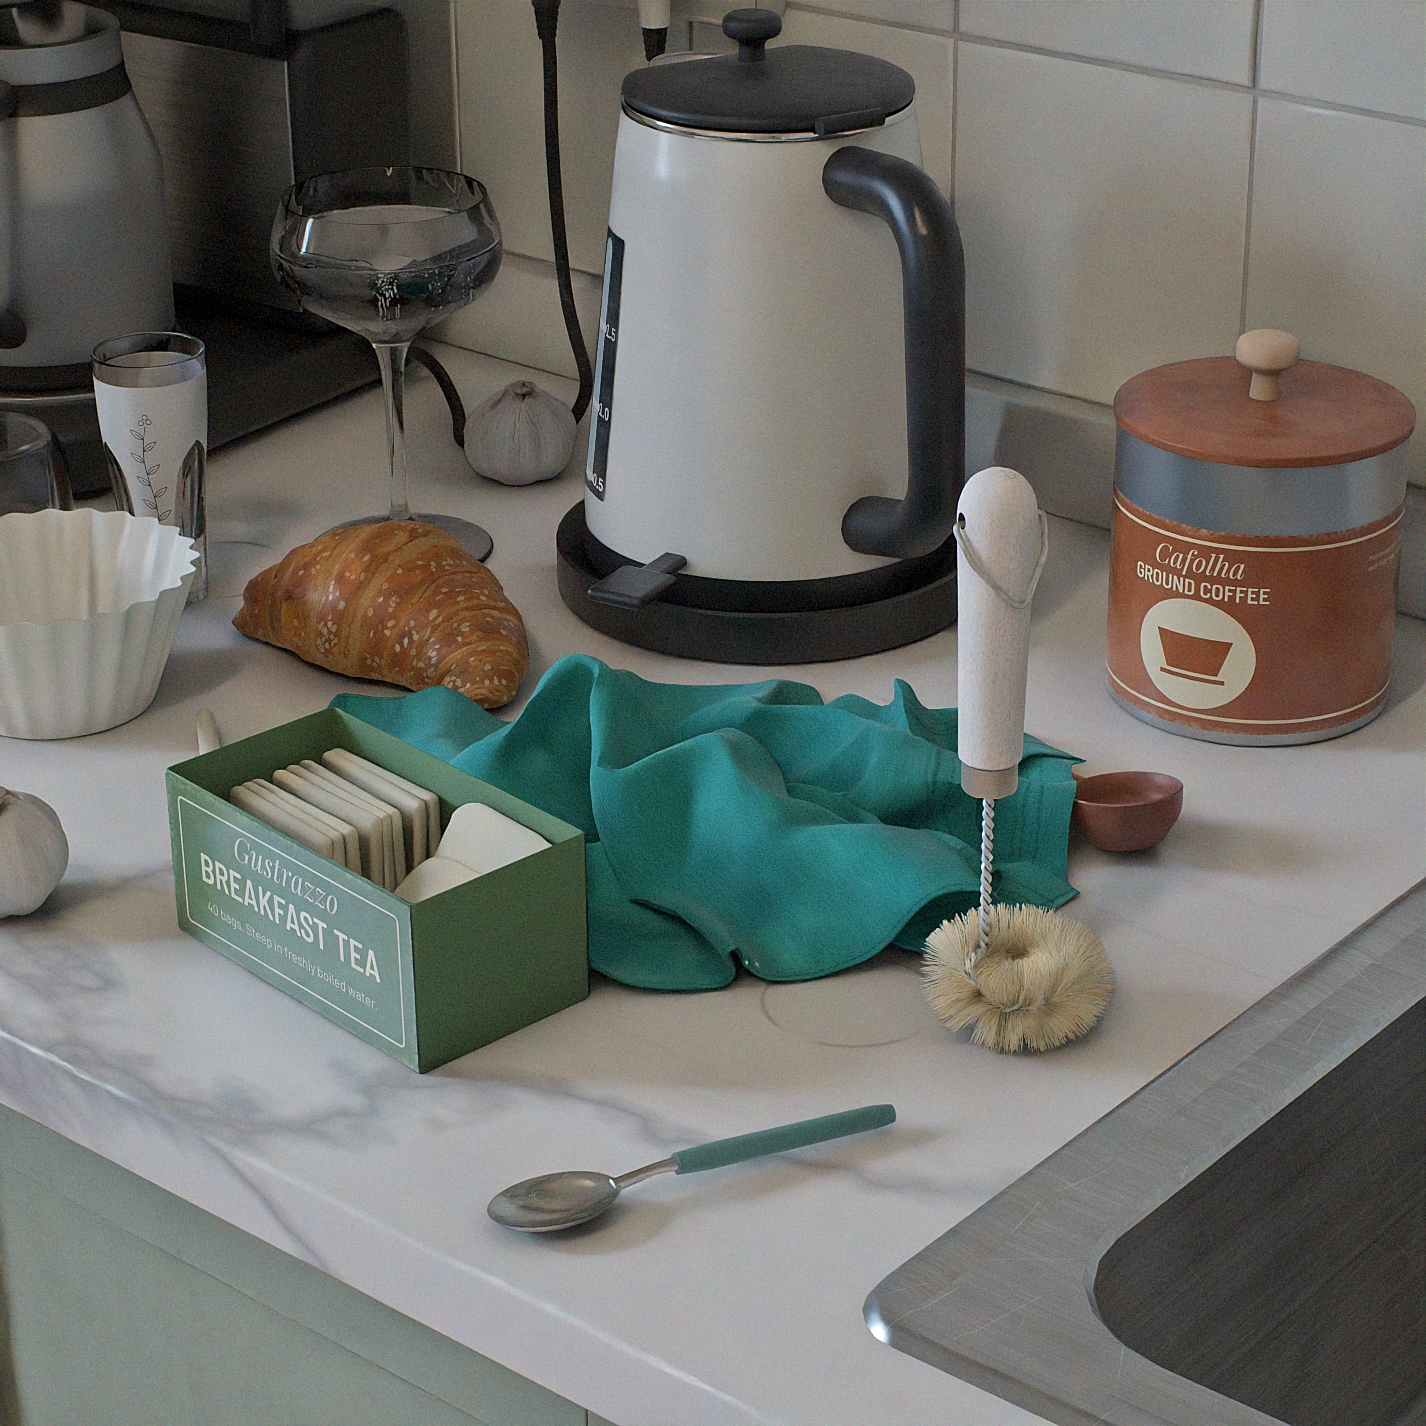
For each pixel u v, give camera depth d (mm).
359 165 1598
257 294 1621
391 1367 1071
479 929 1066
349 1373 1102
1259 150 1384
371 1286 1007
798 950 1131
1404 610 1394
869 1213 996
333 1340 1088
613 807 1166
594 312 1641
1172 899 1172
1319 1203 1083
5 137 1501
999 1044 1079
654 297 1329
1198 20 1382
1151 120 1413
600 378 1372
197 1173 1047
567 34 1613
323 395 1618
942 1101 1053
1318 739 1284
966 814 1201
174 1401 1179
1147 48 1403
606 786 1167
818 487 1338
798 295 1311
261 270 1614
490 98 1661
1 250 1515
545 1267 972
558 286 1596
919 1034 1090
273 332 1626
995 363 1511
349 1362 1100
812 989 1117
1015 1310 947
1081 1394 909
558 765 1203
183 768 1137
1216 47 1381
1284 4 1353
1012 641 1042
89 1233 1178
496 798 1118
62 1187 1164
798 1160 1023
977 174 1482
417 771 1148
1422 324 1362
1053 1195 999
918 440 1283
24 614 1357
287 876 1092
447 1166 1021
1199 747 1283
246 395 1573
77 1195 1160
